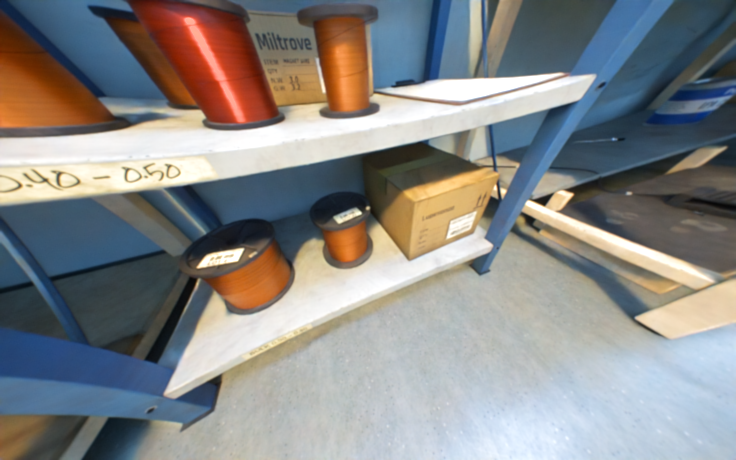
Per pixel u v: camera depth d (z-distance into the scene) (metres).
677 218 0.655
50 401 0.284
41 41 0.396
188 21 0.198
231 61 0.219
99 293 0.554
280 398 0.444
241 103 0.237
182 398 0.393
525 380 0.447
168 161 0.182
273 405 0.438
